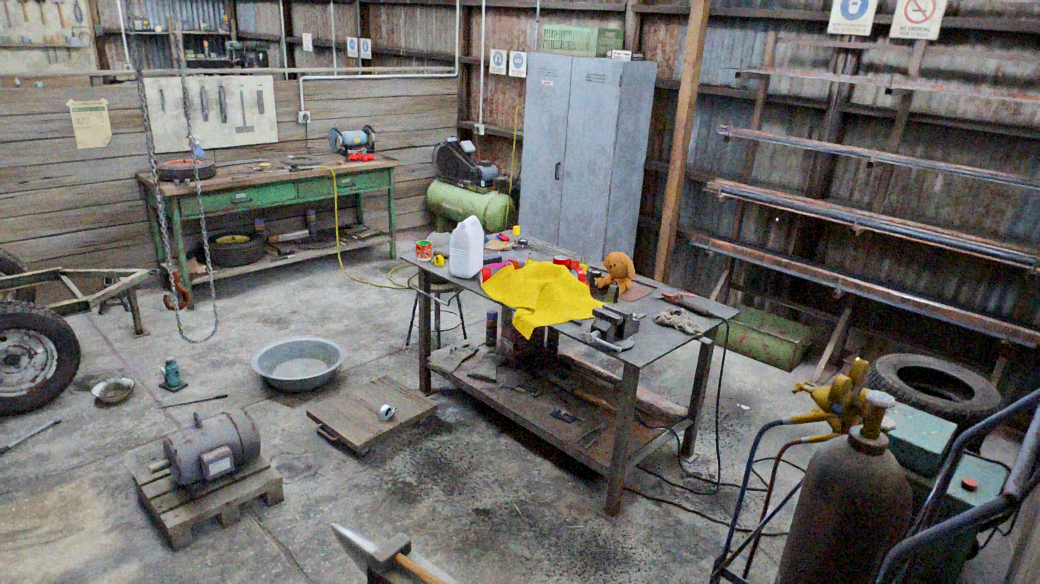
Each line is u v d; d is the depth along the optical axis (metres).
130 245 4.504
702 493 2.929
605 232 4.790
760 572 2.521
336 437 2.993
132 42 1.926
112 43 8.419
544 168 5.045
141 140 4.344
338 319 4.397
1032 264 3.108
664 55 4.727
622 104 4.450
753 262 4.077
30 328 3.078
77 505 2.628
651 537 2.668
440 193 5.969
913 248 3.884
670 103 4.782
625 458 2.664
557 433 2.918
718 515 2.813
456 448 3.151
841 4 3.674
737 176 4.567
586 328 2.638
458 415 3.415
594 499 2.866
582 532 2.673
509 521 2.708
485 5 5.634
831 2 3.855
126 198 4.389
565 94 4.719
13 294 3.866
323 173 4.751
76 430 3.089
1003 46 3.330
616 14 4.926
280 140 5.052
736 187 4.184
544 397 3.194
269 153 5.021
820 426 3.514
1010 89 3.360
